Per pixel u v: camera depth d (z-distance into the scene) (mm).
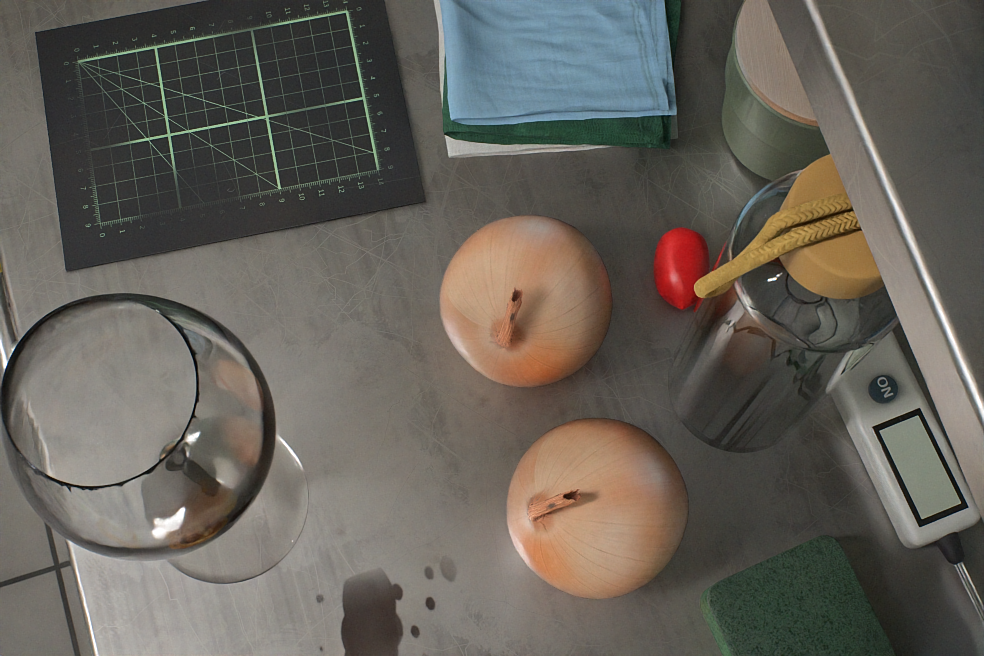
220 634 653
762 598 625
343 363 688
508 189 713
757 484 671
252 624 654
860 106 322
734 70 649
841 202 451
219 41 733
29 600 1497
